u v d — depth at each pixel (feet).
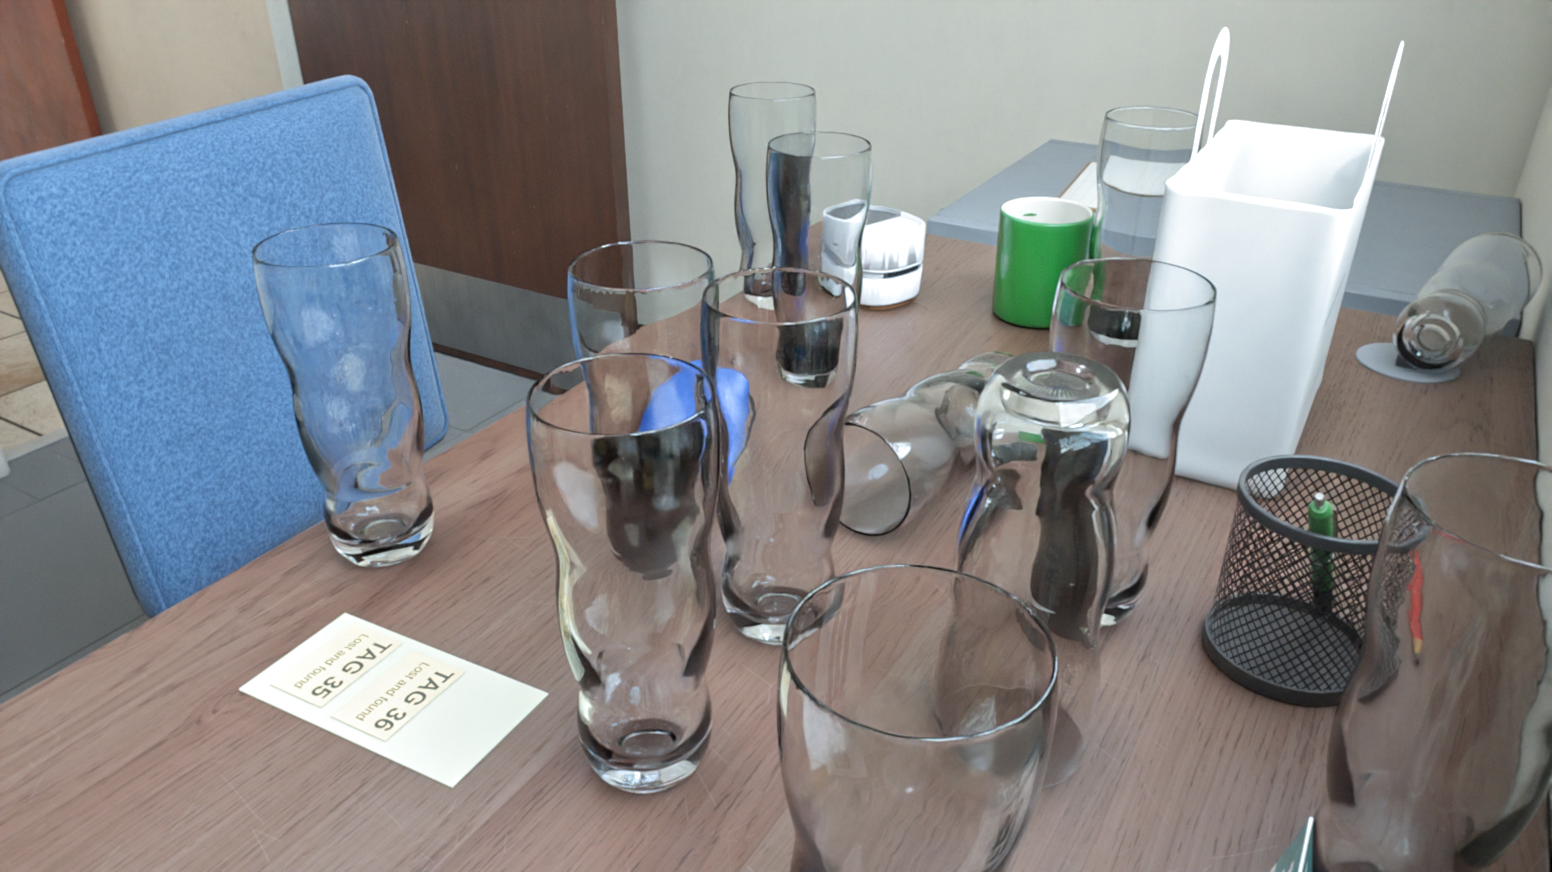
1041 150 5.336
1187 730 1.739
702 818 1.582
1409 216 4.415
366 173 3.837
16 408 8.025
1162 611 2.005
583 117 7.112
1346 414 2.689
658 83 7.262
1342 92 5.280
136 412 3.129
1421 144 5.203
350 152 3.758
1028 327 3.163
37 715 1.766
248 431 3.485
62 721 1.754
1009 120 6.164
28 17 10.246
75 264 2.918
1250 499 1.736
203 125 3.264
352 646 1.908
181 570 3.338
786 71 6.746
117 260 3.016
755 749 1.702
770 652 1.904
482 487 2.384
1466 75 5.003
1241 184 2.735
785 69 6.744
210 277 3.296
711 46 6.942
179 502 3.291
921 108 6.400
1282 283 2.148
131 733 1.731
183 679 1.841
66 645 5.680
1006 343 3.063
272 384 3.561
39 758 1.684
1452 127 5.112
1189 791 1.628
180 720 1.756
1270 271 2.150
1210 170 2.602
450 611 2.003
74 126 10.597
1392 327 3.166
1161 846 1.539
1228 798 1.616
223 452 3.410
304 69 8.280
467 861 1.515
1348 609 2.011
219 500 3.421
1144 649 1.912
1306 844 1.102
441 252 8.345
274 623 1.972
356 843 1.542
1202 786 1.636
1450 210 4.487
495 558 2.150
